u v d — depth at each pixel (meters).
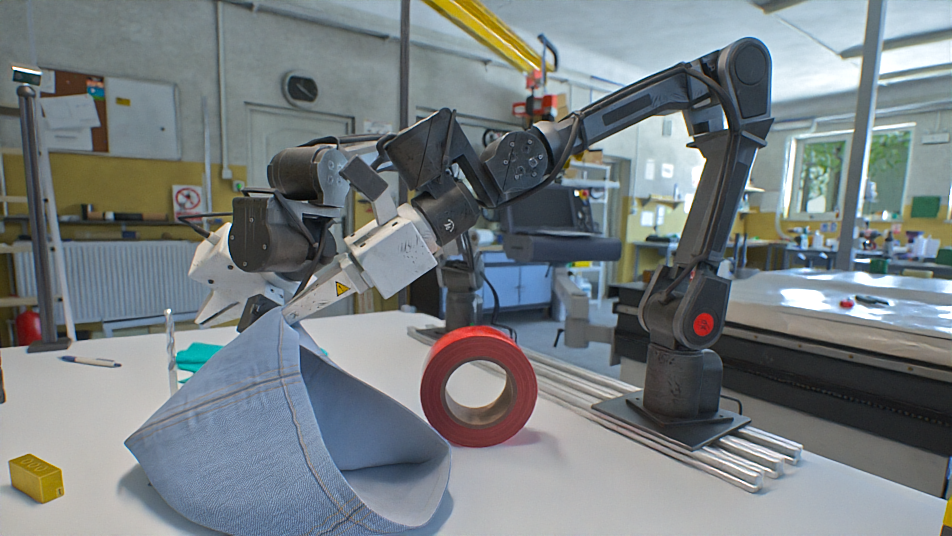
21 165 3.129
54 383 0.683
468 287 0.919
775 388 1.372
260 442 0.387
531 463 0.495
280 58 3.930
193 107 3.636
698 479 0.468
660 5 4.406
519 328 4.754
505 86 5.225
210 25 3.620
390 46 4.440
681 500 0.431
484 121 5.295
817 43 5.090
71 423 0.555
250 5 3.731
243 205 0.438
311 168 0.473
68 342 0.863
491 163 0.450
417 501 0.409
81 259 3.281
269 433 0.392
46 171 2.212
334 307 4.586
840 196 7.372
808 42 5.131
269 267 0.442
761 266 8.117
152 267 3.526
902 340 1.097
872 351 1.170
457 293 0.929
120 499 0.409
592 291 7.240
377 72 4.407
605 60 5.902
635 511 0.414
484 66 5.040
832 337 1.211
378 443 0.472
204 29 3.602
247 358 0.421
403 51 1.201
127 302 3.463
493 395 0.690
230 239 0.447
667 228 7.239
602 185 5.129
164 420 0.407
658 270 0.583
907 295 1.571
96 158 3.349
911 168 6.531
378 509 0.406
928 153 6.364
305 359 0.475
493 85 5.136
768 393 1.390
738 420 0.552
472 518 0.400
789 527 0.393
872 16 3.453
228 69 3.731
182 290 3.658
